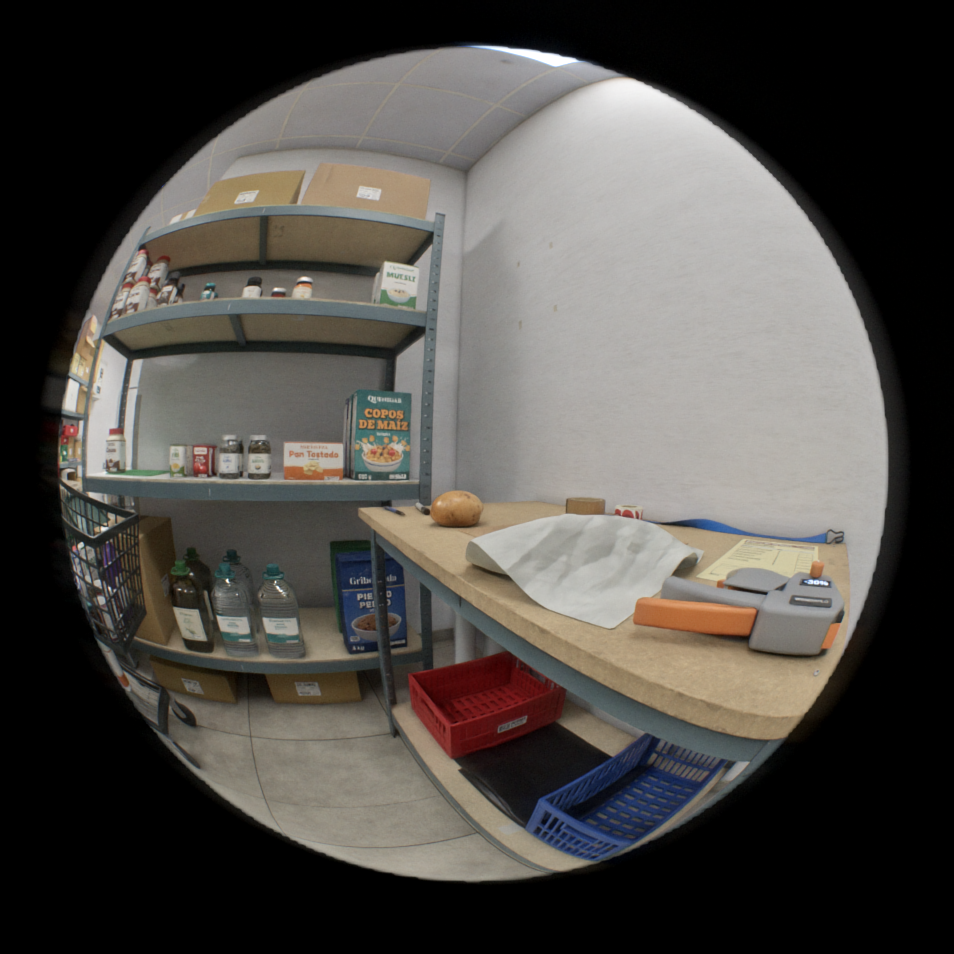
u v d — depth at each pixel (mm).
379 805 570
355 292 1545
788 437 496
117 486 631
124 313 565
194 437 1198
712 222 559
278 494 969
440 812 575
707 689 152
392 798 619
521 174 1283
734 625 195
